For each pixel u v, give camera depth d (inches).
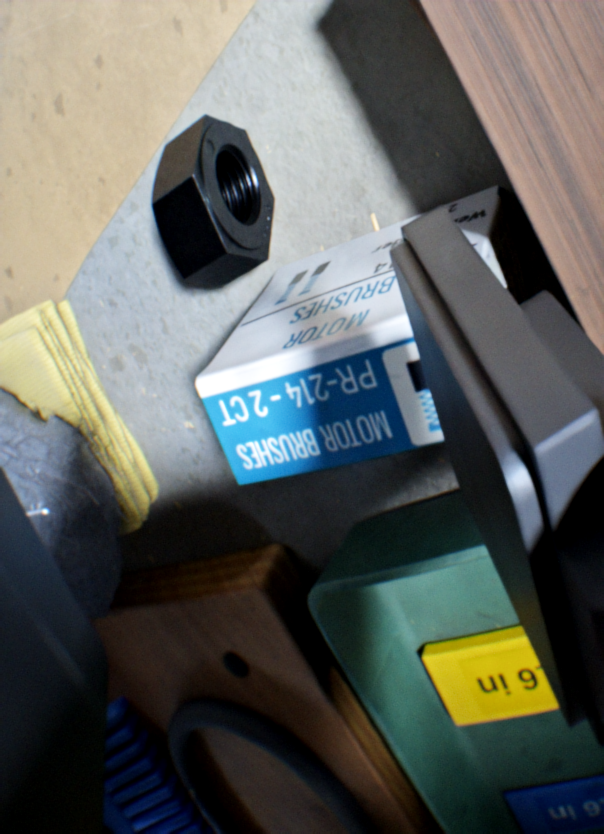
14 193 7.84
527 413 1.97
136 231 7.51
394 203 6.67
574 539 1.97
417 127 6.42
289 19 6.43
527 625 2.61
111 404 8.33
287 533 8.19
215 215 5.99
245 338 5.90
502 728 8.23
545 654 2.35
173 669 8.57
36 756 2.26
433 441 5.14
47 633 2.80
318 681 7.86
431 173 6.51
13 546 2.81
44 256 7.97
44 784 2.22
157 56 6.83
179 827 9.75
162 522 8.75
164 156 6.37
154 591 8.47
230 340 6.04
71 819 2.27
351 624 7.34
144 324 7.84
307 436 5.40
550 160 4.66
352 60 6.39
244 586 7.72
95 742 2.78
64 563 7.23
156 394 8.10
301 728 8.22
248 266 6.50
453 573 7.61
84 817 2.37
